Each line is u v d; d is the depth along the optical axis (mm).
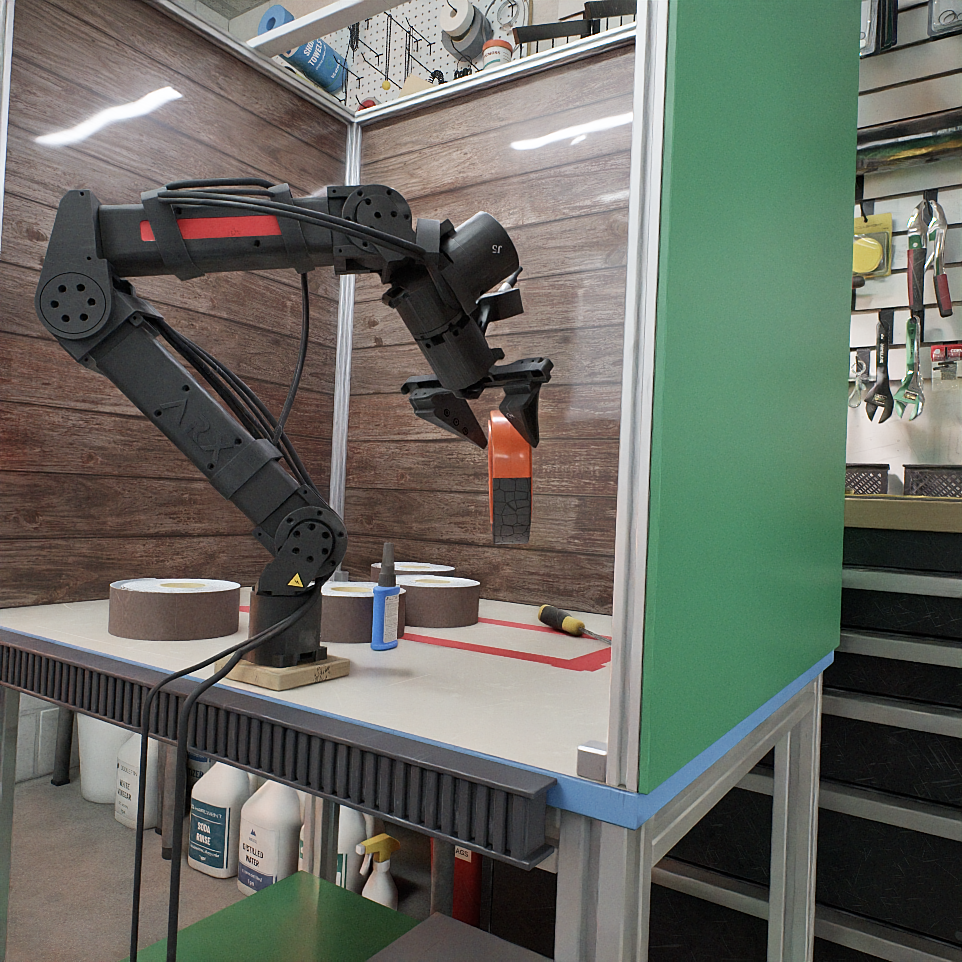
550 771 467
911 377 1459
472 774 462
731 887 1093
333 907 1241
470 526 1258
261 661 645
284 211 583
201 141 1168
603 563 1125
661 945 1169
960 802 965
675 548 459
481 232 678
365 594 849
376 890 1523
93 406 1040
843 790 1023
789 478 701
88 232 611
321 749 533
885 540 1023
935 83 1533
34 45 965
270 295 1285
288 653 645
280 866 1671
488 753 492
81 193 613
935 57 1535
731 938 1112
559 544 1166
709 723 522
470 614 975
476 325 717
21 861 1818
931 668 988
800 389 729
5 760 908
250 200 587
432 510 1302
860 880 1023
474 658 780
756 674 621
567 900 467
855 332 1595
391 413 1361
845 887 1033
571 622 933
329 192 658
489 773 465
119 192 1062
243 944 1130
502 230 680
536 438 776
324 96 1348
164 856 1855
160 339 1119
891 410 1493
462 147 1298
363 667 718
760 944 1090
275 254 656
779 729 762
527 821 444
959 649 943
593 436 1142
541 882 1287
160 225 630
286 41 1200
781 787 927
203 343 1180
